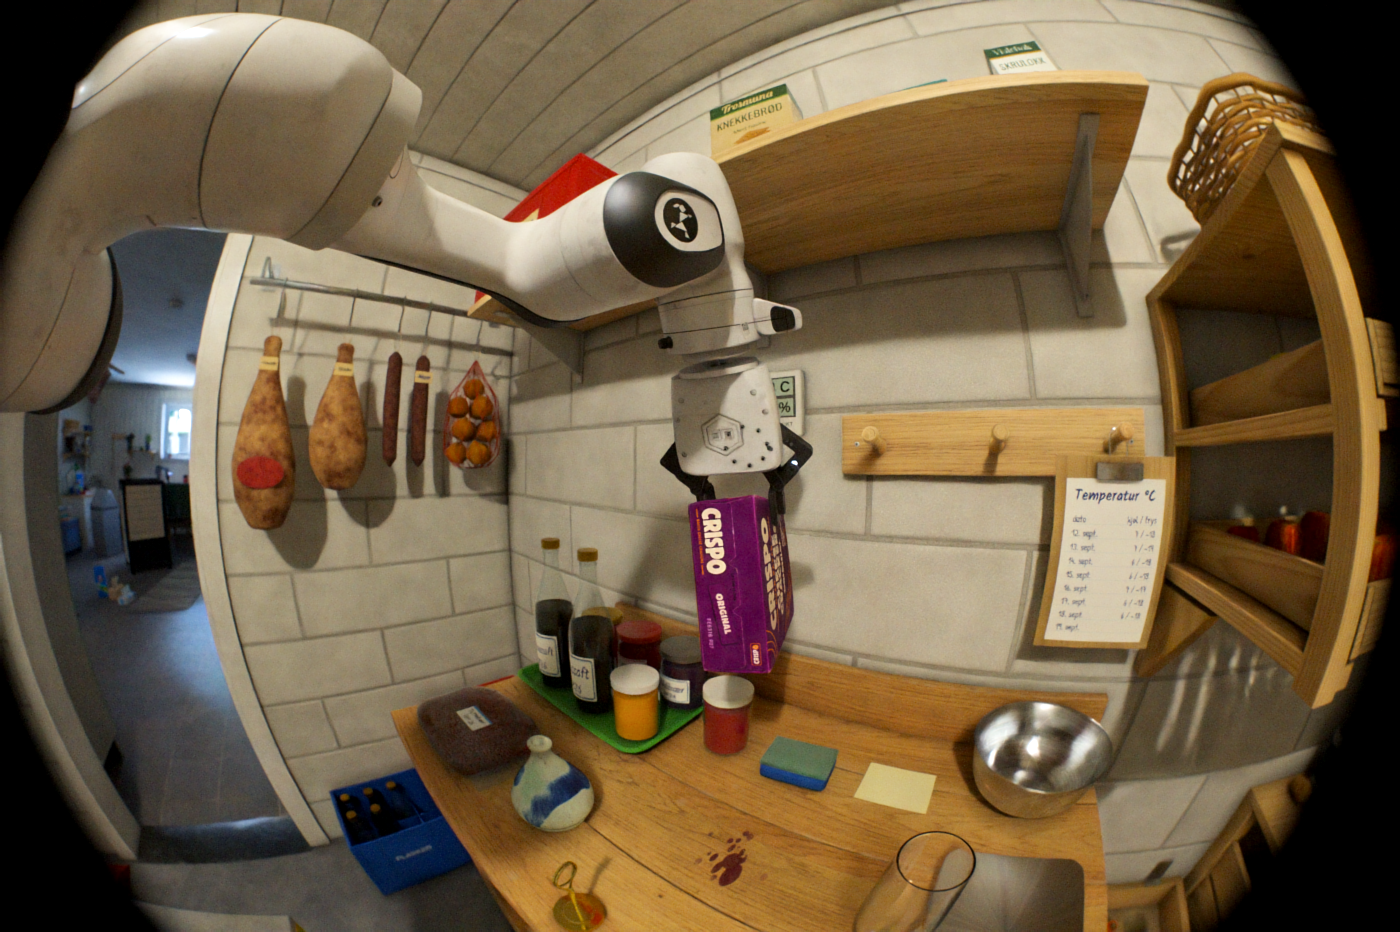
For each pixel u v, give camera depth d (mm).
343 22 302
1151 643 240
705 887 242
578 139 1004
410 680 937
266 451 553
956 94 208
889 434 527
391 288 924
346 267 800
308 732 626
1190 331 230
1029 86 161
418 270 223
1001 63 204
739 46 645
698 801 380
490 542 1211
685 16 552
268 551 650
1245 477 169
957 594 469
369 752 763
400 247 189
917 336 513
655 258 229
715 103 742
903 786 356
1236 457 183
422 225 199
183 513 2246
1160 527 248
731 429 358
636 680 523
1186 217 192
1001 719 363
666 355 822
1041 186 285
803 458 371
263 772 625
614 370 925
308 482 760
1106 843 181
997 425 380
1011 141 239
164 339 1359
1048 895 98
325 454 675
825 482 608
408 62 525
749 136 402
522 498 1201
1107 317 324
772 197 435
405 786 794
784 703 610
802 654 618
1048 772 273
